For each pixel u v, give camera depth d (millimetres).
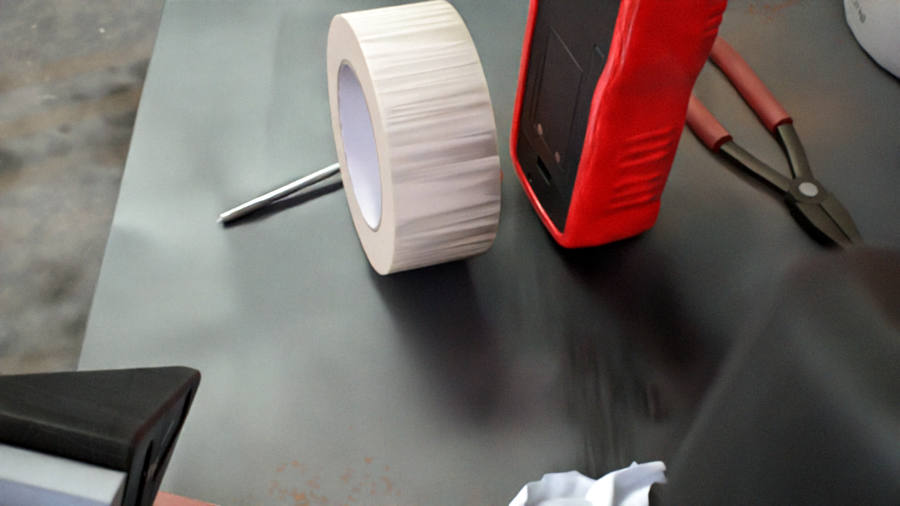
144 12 2094
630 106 506
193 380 204
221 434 510
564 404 531
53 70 1982
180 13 694
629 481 493
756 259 594
